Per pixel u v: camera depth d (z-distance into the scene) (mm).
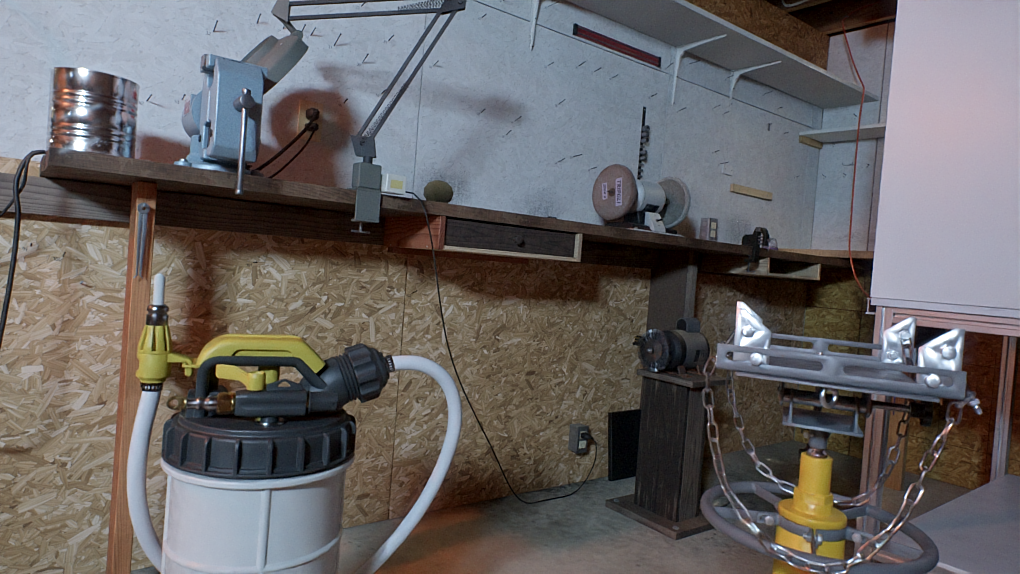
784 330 3559
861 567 864
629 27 2671
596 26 2559
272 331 1865
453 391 1125
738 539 945
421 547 1958
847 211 3519
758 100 3266
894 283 1679
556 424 2566
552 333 2522
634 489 2638
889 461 1081
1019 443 2878
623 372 2786
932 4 1644
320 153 1916
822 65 3620
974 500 2099
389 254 2074
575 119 2523
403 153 2081
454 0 1620
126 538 1429
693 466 2288
